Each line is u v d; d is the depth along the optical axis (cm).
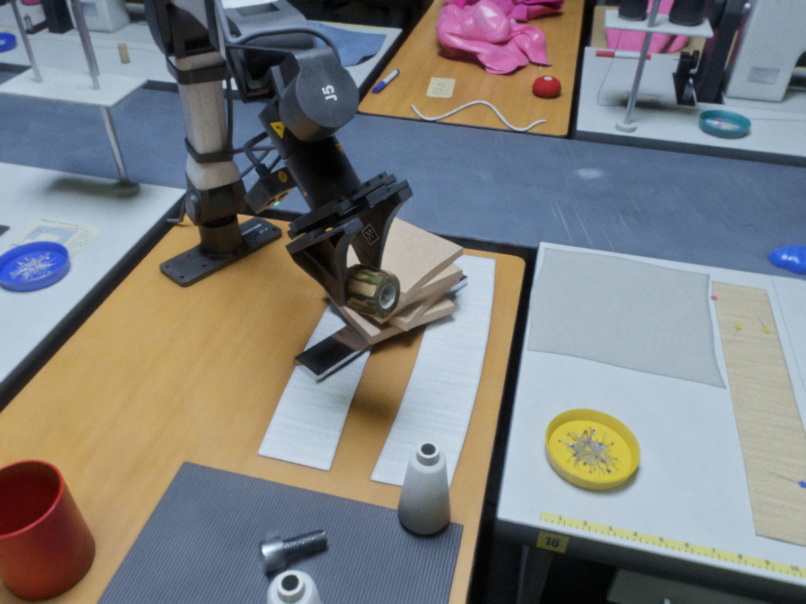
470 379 88.4
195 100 87.2
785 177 132.3
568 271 103.8
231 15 62.4
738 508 71.9
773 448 77.9
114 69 164.7
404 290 88.0
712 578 68.1
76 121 146.6
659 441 78.7
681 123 146.0
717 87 153.9
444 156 136.8
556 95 161.8
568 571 147.5
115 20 184.7
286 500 73.6
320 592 65.7
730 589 68.5
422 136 143.6
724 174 132.8
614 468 74.7
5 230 109.5
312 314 98.3
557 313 96.0
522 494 72.8
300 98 56.1
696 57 161.3
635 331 93.4
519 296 102.5
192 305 99.4
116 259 104.5
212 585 66.1
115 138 113.8
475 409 84.7
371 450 79.5
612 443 77.0
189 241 112.1
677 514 71.2
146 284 103.1
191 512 72.3
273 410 84.1
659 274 103.5
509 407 183.9
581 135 143.6
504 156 137.2
